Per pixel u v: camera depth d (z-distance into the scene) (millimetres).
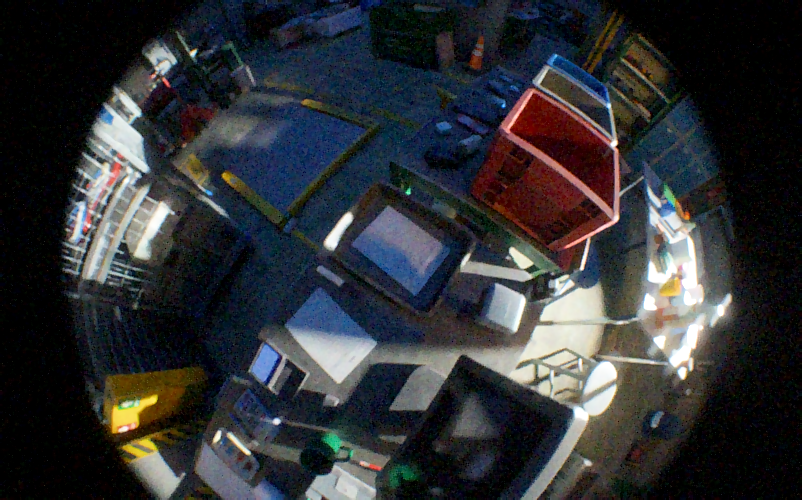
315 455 365
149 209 606
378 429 404
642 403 947
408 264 508
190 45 1701
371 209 555
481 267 518
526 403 174
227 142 1673
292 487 351
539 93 370
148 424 346
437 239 533
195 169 1596
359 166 1504
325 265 519
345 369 454
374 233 529
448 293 502
